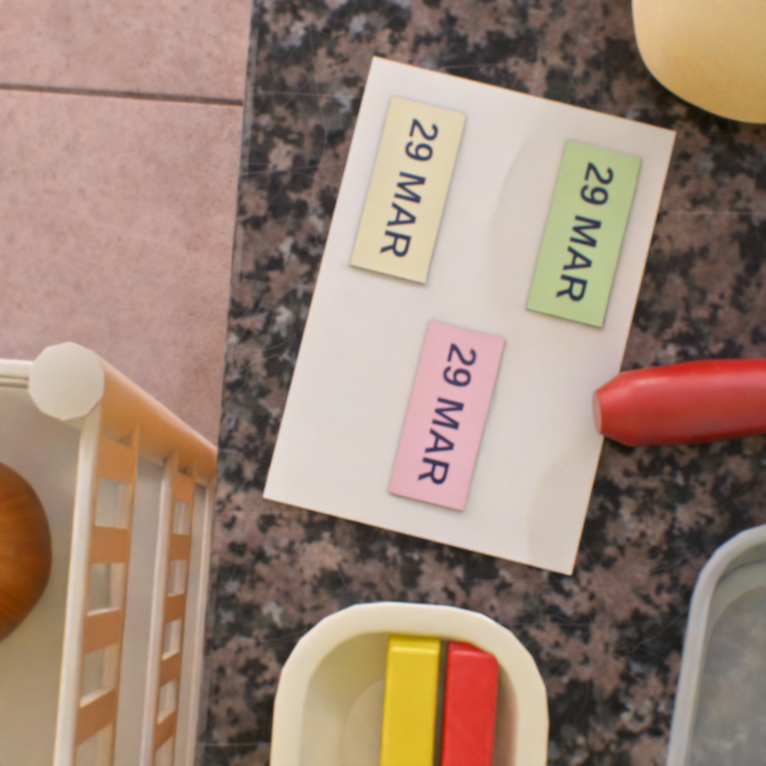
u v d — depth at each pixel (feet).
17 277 4.779
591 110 1.957
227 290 4.780
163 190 4.800
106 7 4.837
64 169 4.802
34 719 2.519
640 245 1.941
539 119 1.951
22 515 2.390
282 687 1.850
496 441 1.924
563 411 1.927
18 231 4.789
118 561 2.422
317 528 1.921
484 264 1.938
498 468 1.922
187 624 4.387
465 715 1.848
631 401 1.858
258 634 1.912
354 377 1.928
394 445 1.923
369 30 1.963
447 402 1.924
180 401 4.757
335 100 1.956
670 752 1.905
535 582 1.918
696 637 1.915
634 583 1.919
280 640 1.912
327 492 1.919
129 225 4.792
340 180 1.950
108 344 4.767
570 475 1.922
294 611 1.914
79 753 2.516
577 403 1.928
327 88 1.957
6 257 4.783
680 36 1.838
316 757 1.876
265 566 1.917
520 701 1.850
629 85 1.960
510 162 1.947
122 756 3.439
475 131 1.949
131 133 4.811
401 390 1.928
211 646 1.911
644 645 1.914
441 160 1.944
